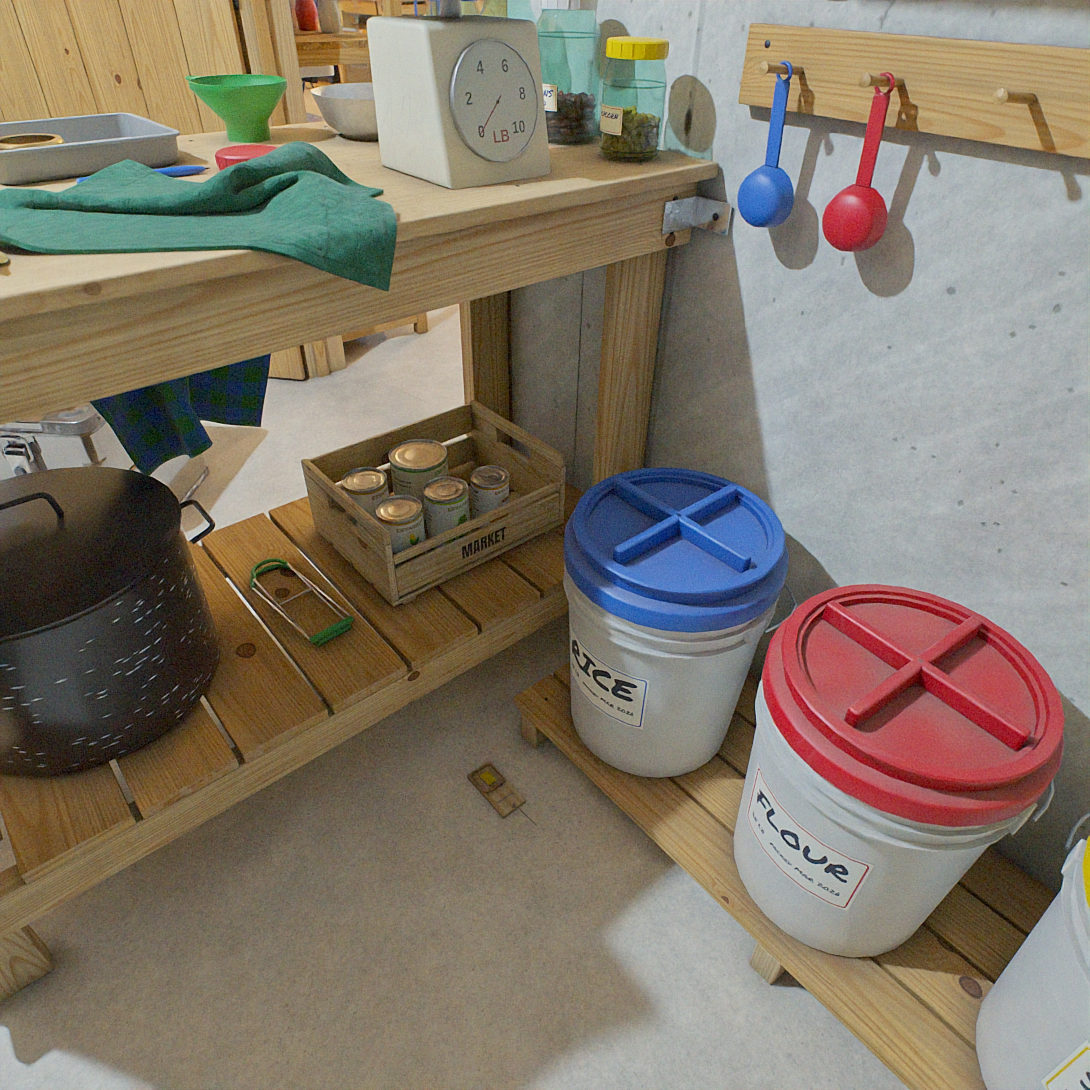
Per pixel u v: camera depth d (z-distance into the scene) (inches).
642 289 43.17
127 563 34.22
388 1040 36.67
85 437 57.93
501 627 47.50
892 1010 35.16
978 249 31.00
